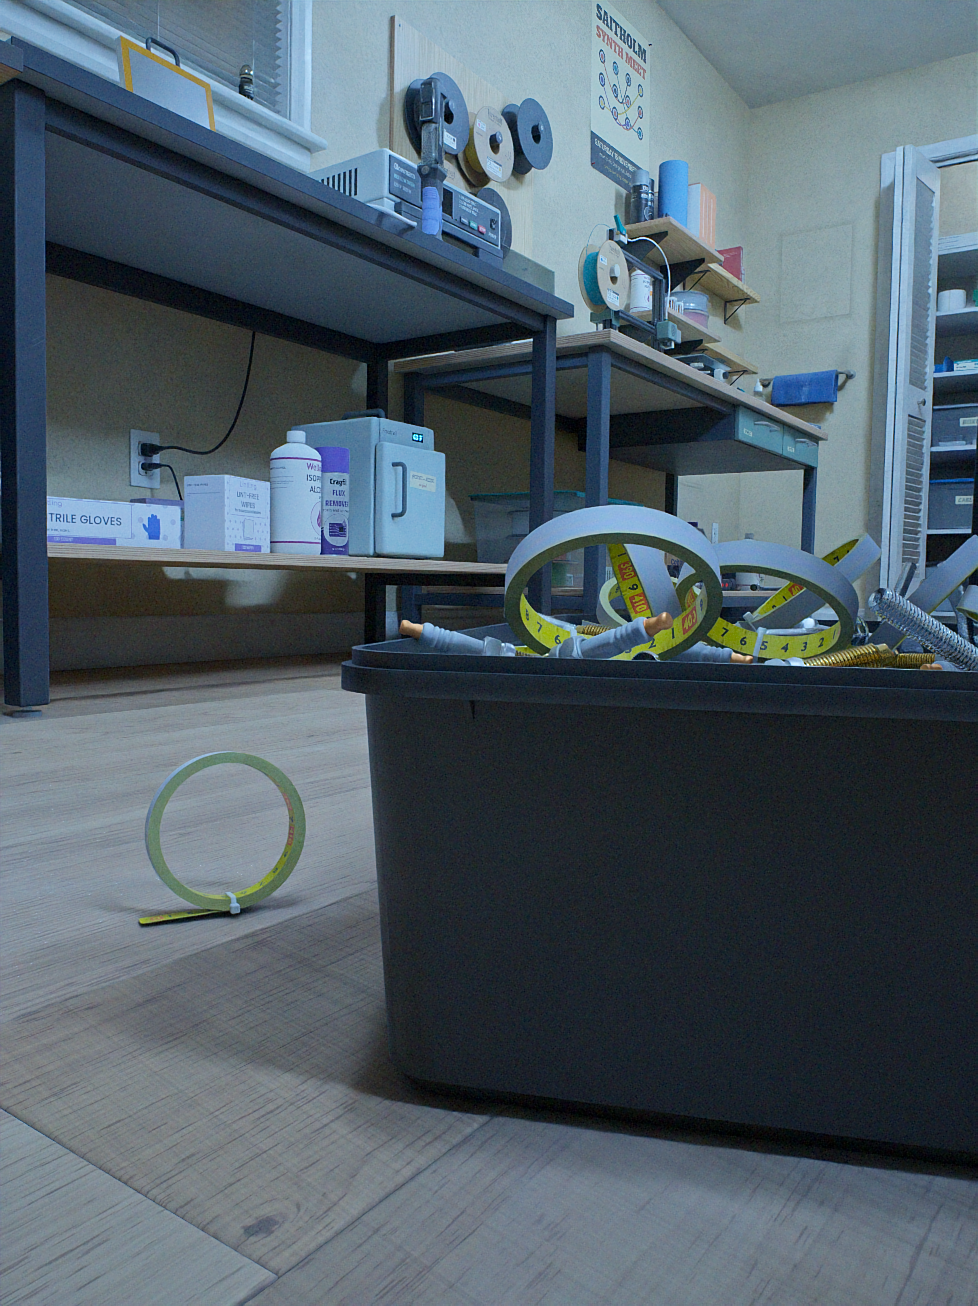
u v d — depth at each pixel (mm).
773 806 283
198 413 2101
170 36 2011
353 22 2413
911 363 4097
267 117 2150
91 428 1895
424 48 2615
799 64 4170
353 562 1737
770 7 3759
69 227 1651
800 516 4548
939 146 4112
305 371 2350
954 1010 278
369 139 2485
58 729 1124
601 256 2857
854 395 4381
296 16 2247
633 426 3129
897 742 273
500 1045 313
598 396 2265
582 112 3334
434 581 2369
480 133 2708
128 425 1962
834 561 584
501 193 2943
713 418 2974
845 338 4391
